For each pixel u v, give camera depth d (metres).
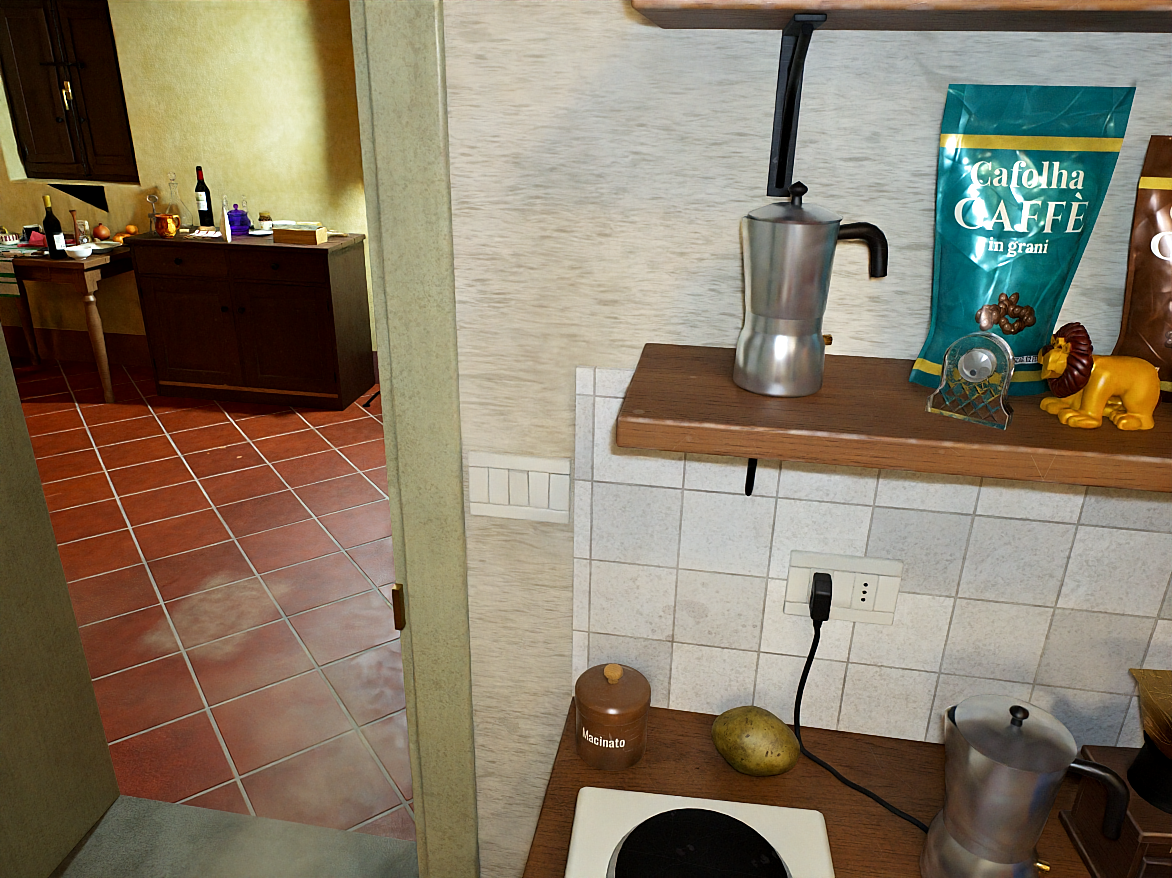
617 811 0.812
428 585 1.023
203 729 2.258
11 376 1.633
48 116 4.679
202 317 4.374
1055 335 0.681
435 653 1.061
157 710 2.322
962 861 0.770
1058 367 0.665
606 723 0.913
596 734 0.926
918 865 0.835
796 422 0.672
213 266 4.254
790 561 0.923
